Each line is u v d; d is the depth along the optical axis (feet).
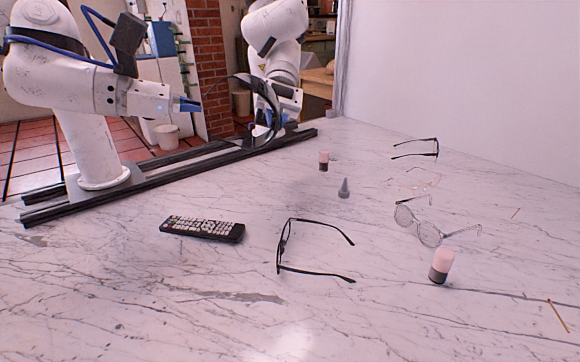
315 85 6.774
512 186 2.634
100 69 1.373
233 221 2.223
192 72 8.819
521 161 2.872
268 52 2.073
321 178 2.798
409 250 1.931
